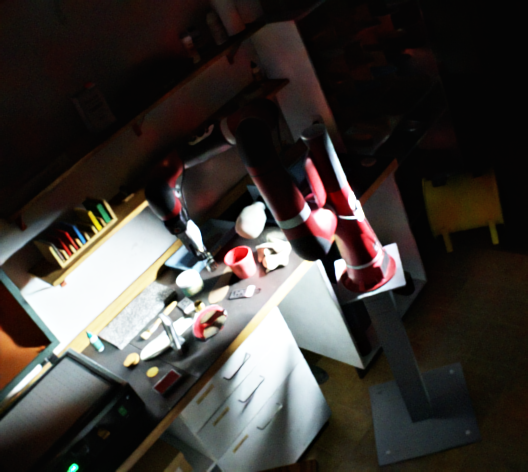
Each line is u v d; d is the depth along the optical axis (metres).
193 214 2.922
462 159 4.002
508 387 2.623
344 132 3.583
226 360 2.220
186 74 2.536
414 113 3.781
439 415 2.642
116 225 2.372
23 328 2.279
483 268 3.274
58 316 2.487
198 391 2.143
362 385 2.972
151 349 2.365
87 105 2.316
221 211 2.994
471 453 2.441
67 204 2.457
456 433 2.533
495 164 3.975
